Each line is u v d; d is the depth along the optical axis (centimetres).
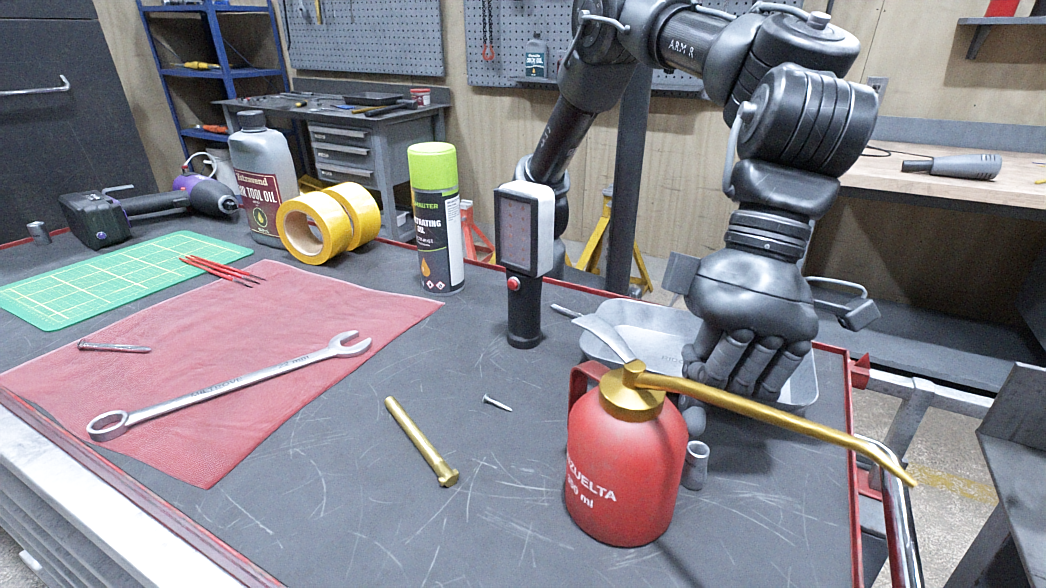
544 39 261.2
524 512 40.7
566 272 118.8
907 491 51.4
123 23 338.7
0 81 90.3
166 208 100.0
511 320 60.8
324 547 37.9
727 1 212.7
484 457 45.8
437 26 287.8
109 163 107.4
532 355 60.1
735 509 40.9
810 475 44.1
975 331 209.3
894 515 48.8
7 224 95.4
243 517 40.2
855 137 34.6
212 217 103.4
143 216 103.8
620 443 34.3
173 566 40.1
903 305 228.9
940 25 190.5
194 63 344.5
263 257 85.5
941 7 188.4
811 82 35.0
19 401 51.6
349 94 311.7
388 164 276.6
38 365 57.9
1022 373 54.3
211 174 380.2
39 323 65.8
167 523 42.4
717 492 42.4
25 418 53.7
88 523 43.6
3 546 142.5
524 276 56.7
